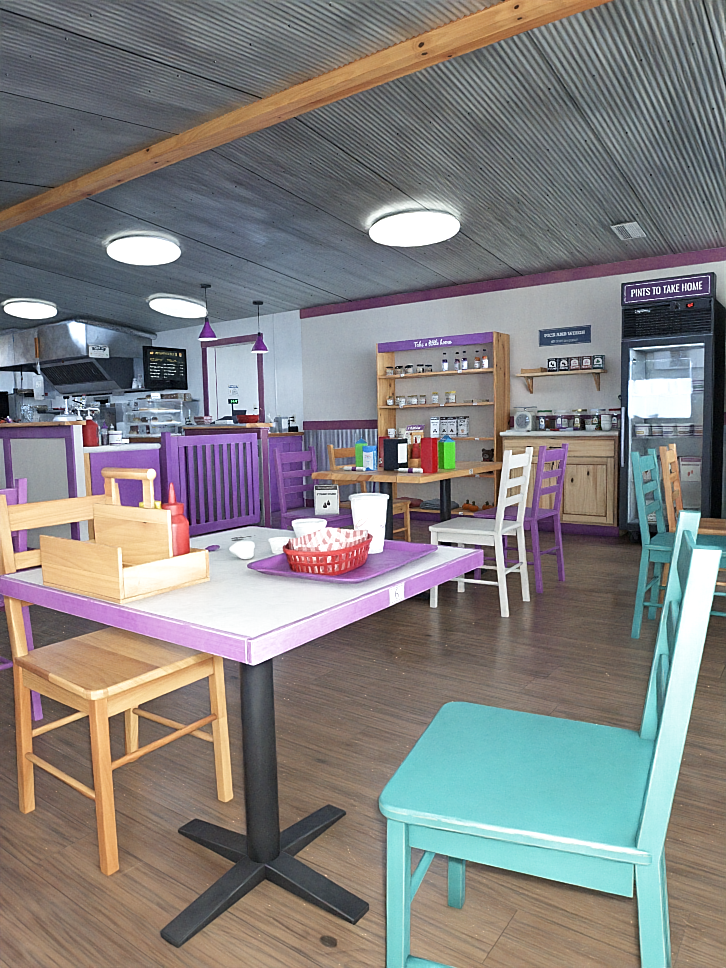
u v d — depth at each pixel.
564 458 4.148
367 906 1.390
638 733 1.231
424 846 1.034
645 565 3.050
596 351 6.046
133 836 1.683
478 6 2.693
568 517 5.833
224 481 5.757
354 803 1.817
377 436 7.428
